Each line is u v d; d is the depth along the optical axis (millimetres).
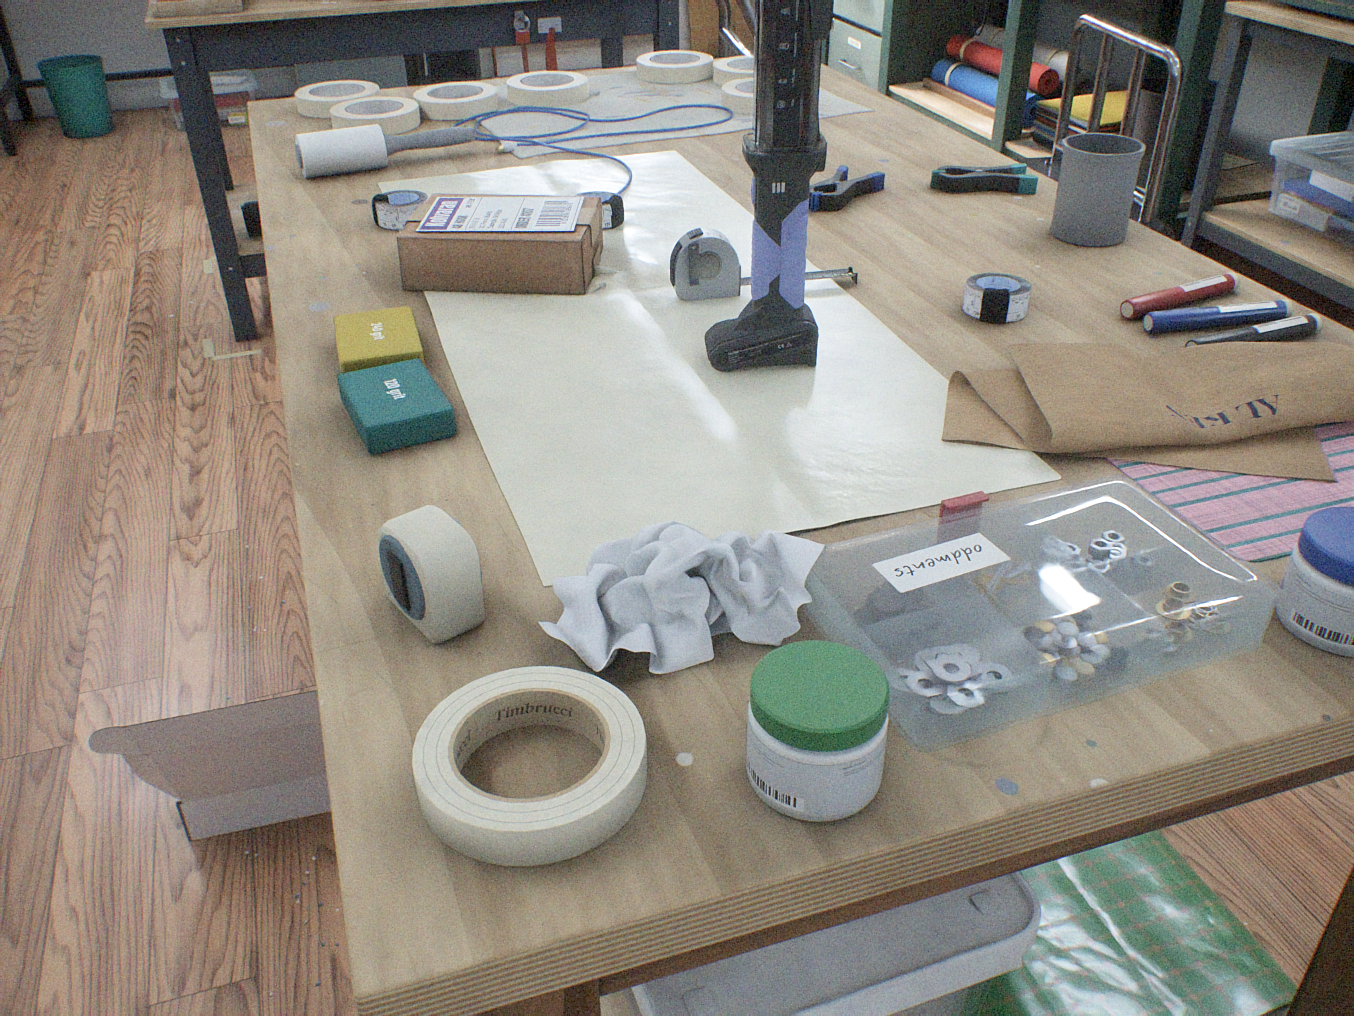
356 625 705
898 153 1494
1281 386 872
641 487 829
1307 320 1011
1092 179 1172
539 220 1132
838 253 1205
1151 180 2823
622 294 1118
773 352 970
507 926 523
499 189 1394
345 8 2743
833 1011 889
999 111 3818
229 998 1466
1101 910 1257
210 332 3154
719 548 667
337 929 1549
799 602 675
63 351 3068
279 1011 1450
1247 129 3661
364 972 504
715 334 986
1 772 1798
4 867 1644
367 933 521
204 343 3094
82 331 3173
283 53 2787
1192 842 1649
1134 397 873
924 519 791
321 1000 1461
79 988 1481
